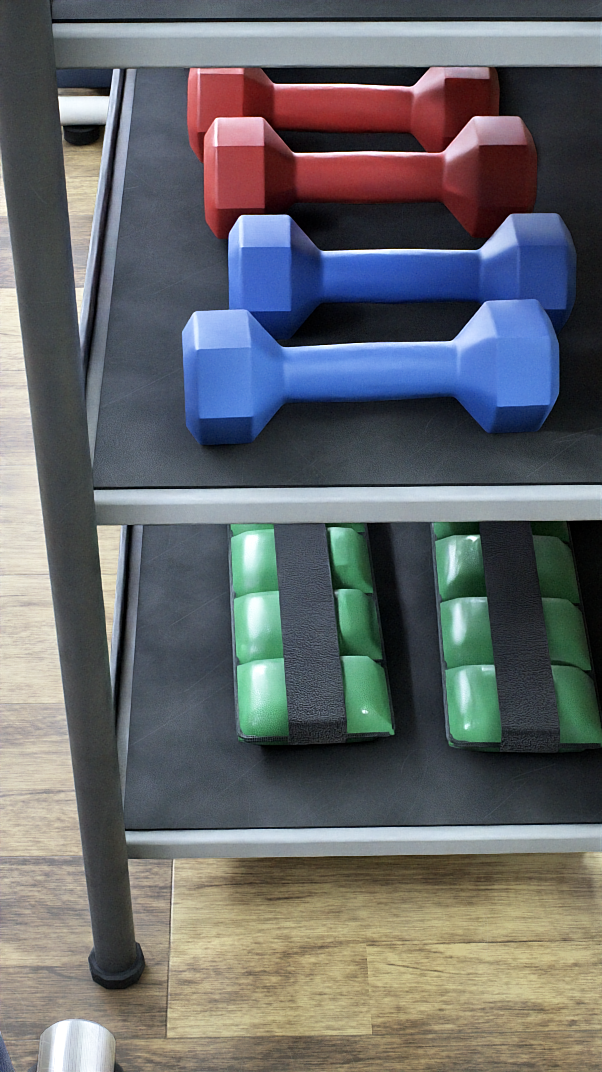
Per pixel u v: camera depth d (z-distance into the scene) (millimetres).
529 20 737
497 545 1236
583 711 1117
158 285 1053
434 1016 1121
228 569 1274
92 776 1000
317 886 1202
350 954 1158
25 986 1136
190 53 733
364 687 1131
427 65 740
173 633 1221
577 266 1073
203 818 1091
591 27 734
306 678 1132
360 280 988
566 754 1135
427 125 1142
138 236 1098
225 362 890
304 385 913
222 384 892
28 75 714
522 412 913
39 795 1264
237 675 1160
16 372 1678
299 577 1208
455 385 920
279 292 971
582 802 1103
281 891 1198
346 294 993
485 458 922
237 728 1124
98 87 2159
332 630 1167
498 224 1082
